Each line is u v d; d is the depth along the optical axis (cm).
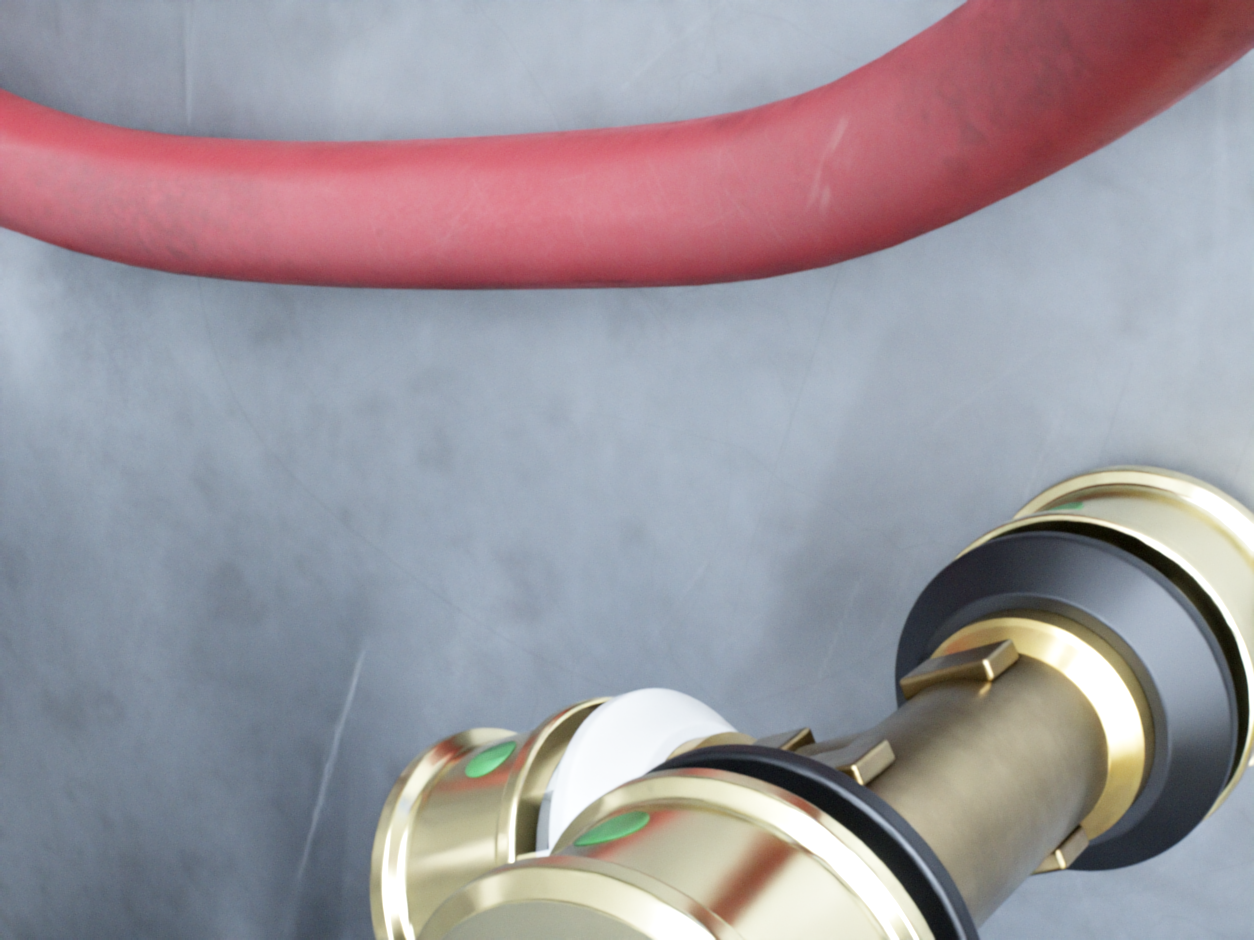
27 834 25.4
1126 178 15.7
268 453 21.3
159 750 23.6
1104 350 16.2
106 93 21.1
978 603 14.8
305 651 21.9
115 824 24.4
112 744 24.0
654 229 16.3
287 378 20.9
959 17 13.7
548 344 19.0
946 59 13.7
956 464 17.1
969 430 17.0
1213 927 17.1
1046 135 13.3
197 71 20.3
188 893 24.0
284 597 21.8
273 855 23.1
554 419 19.2
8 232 22.4
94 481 22.9
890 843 11.1
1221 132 15.2
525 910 10.2
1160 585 14.4
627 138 16.7
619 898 9.9
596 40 17.8
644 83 17.7
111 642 23.5
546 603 19.9
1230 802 16.7
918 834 11.1
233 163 19.0
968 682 13.8
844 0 16.5
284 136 20.0
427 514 20.4
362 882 22.4
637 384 18.6
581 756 14.1
